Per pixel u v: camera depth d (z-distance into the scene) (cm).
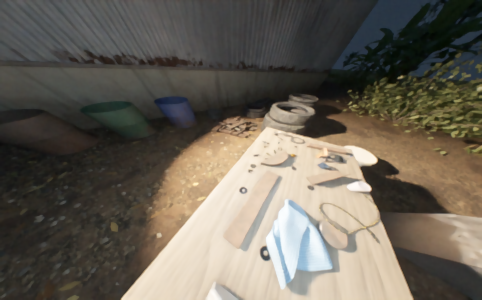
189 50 148.3
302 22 204.8
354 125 228.9
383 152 159.5
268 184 38.0
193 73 169.3
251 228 28.7
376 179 118.7
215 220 29.6
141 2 104.3
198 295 20.1
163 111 144.5
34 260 58.6
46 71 102.8
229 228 27.4
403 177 123.8
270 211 32.3
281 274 21.2
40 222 71.0
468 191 114.6
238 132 160.6
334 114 274.0
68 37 97.7
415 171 132.8
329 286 22.0
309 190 38.6
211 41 154.6
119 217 76.1
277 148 56.3
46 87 109.3
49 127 98.3
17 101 106.6
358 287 22.2
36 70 99.9
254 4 149.2
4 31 82.5
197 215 30.2
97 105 122.5
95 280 54.9
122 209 80.0
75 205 79.3
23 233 66.4
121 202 83.6
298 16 191.4
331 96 440.8
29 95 107.6
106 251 63.0
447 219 59.6
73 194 85.7
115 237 67.9
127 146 132.2
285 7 170.0
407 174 127.9
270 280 22.1
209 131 171.5
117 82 133.0
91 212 77.2
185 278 21.6
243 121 176.5
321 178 42.6
